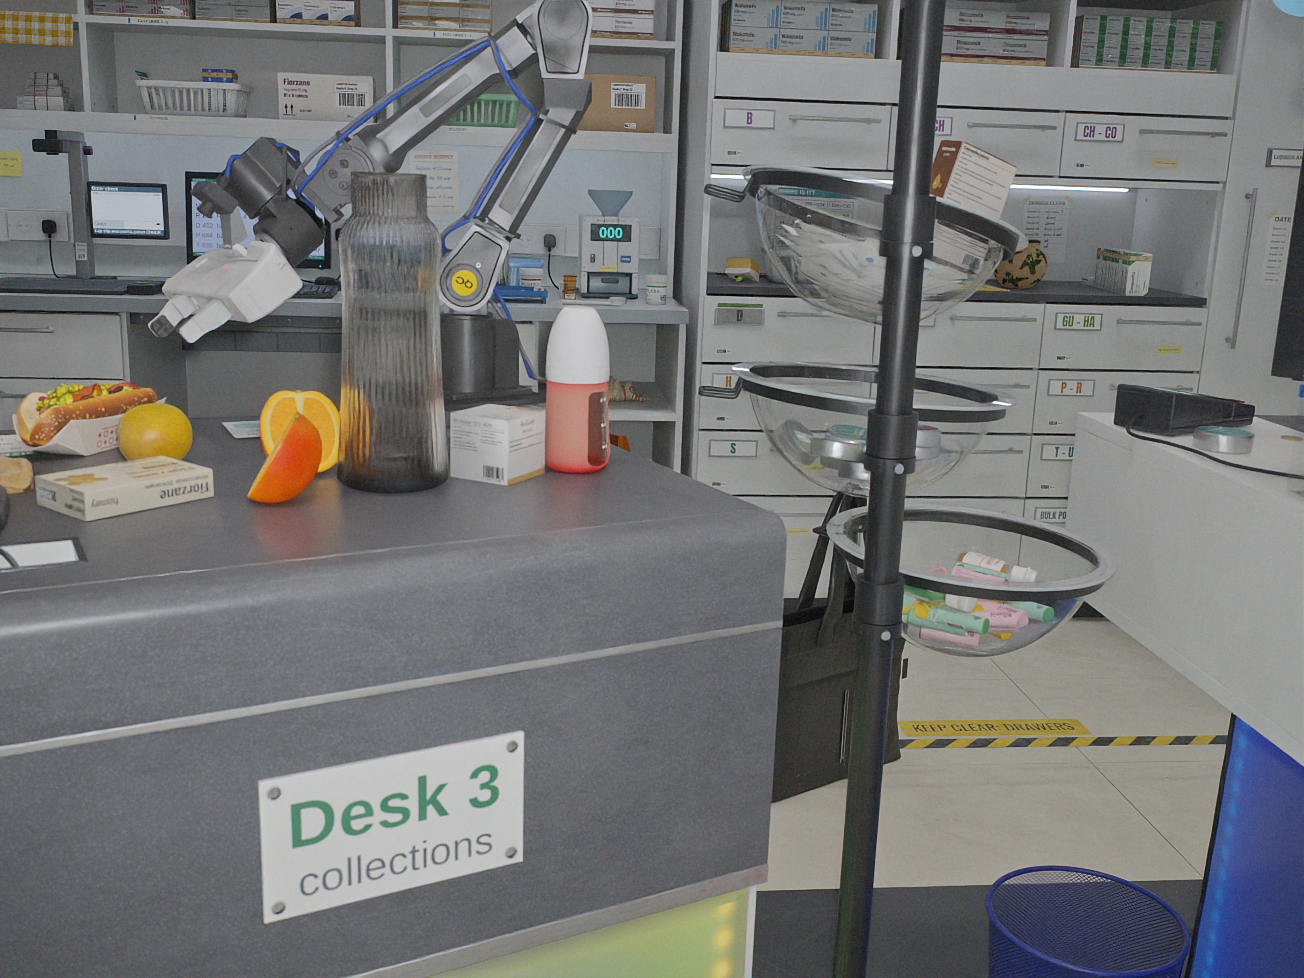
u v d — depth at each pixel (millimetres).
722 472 3634
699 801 1089
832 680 2711
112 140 3868
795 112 3418
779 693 2644
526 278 3718
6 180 3864
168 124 3634
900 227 1266
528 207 1356
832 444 1463
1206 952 1814
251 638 868
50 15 3531
